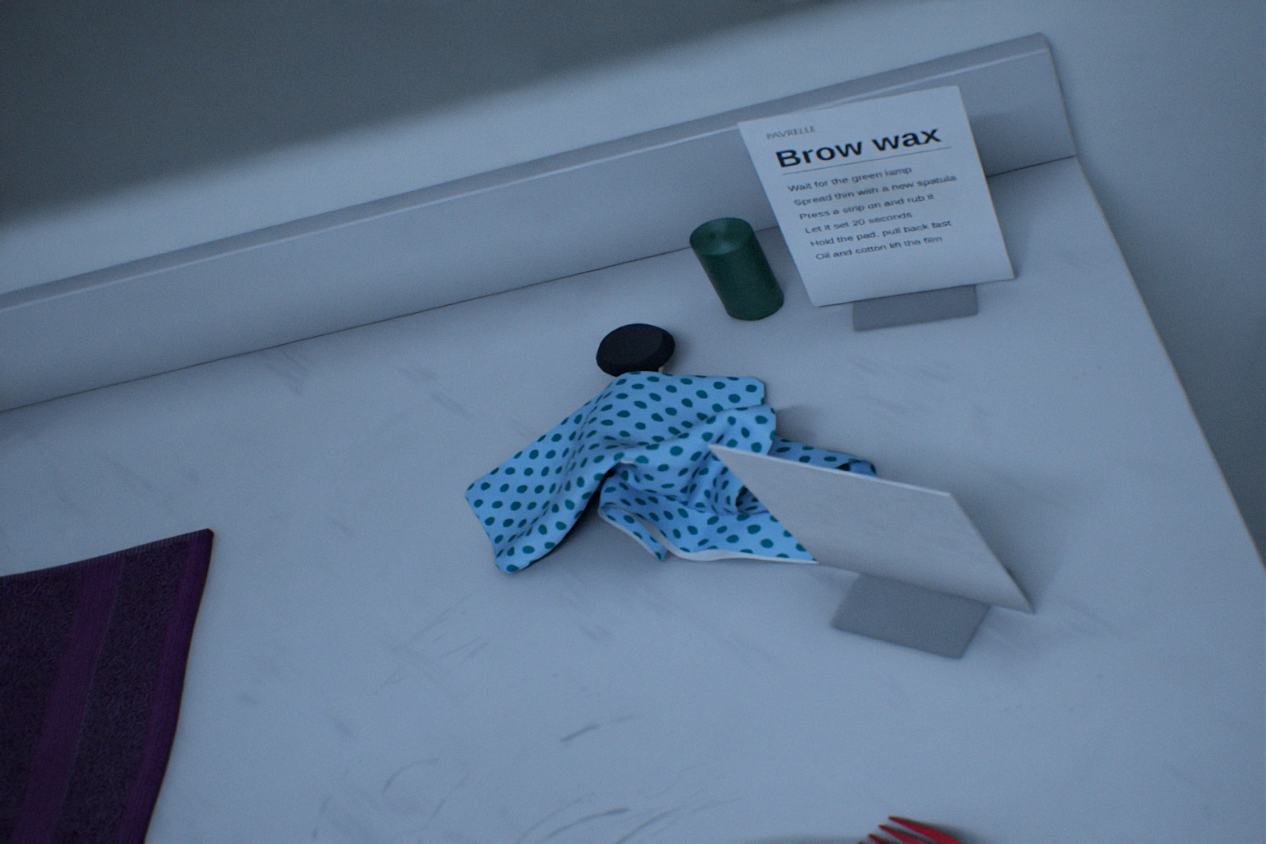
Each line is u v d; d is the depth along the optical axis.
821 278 0.917
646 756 0.776
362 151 0.945
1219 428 1.221
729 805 0.747
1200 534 0.773
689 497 0.848
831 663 0.781
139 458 1.012
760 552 0.829
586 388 0.946
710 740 0.772
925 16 0.896
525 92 0.918
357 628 0.875
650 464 0.815
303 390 1.012
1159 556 0.771
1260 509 1.314
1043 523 0.801
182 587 0.922
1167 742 0.710
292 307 1.018
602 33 0.889
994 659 0.759
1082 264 0.905
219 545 0.944
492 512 0.899
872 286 0.918
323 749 0.829
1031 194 0.951
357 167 0.954
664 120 0.942
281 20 0.868
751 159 0.945
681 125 0.939
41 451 1.042
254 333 1.034
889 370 0.892
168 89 0.899
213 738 0.853
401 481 0.938
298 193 0.967
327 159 0.948
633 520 0.835
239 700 0.865
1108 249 0.907
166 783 0.842
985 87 0.914
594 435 0.846
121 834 0.822
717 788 0.754
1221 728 0.707
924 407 0.869
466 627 0.856
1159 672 0.732
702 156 0.941
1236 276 1.086
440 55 0.894
